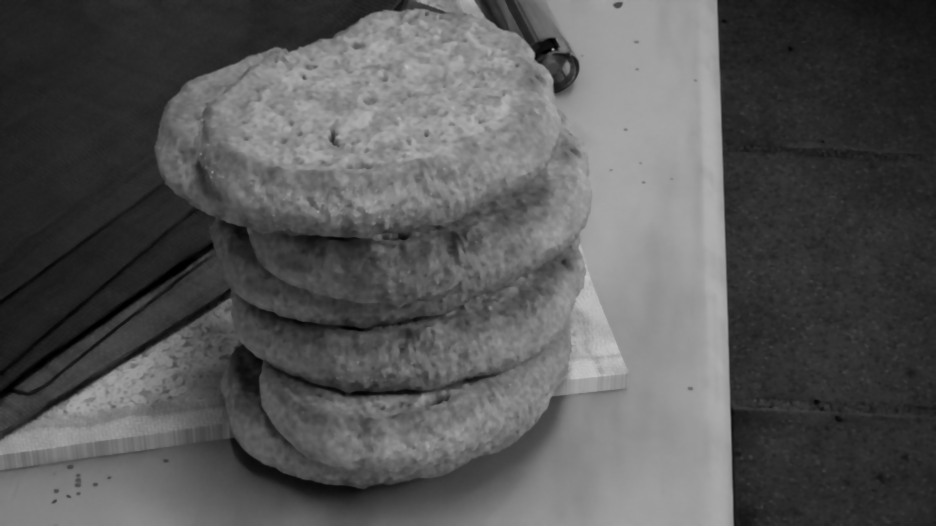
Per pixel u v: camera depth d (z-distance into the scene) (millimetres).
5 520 400
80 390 421
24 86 483
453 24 396
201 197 379
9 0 510
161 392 421
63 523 400
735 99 2202
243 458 414
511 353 395
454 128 370
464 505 405
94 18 505
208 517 402
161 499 405
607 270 458
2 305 428
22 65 490
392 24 395
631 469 413
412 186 359
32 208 450
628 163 486
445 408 390
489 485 409
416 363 390
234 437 418
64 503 404
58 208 450
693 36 525
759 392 1872
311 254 378
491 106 374
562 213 389
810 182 2099
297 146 366
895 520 1757
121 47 495
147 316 435
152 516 402
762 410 1854
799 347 1917
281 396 393
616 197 477
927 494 1780
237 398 407
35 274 434
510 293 399
